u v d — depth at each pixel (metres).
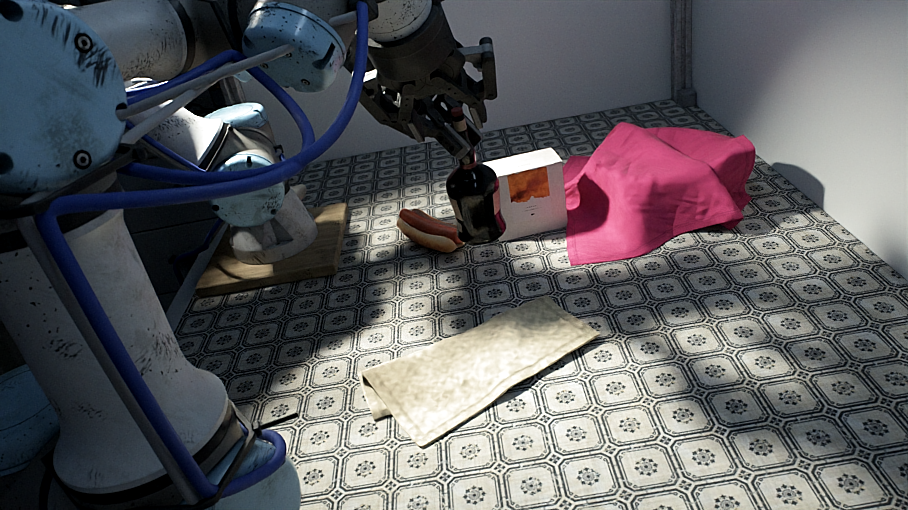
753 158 0.834
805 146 0.868
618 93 1.274
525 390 0.659
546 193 0.894
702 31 1.145
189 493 0.313
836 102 0.779
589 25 1.206
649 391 0.630
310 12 0.394
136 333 0.308
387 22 0.509
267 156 0.796
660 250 0.835
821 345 0.643
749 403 0.596
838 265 0.747
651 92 1.277
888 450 0.529
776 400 0.594
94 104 0.263
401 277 0.882
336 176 1.227
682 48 1.214
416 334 0.769
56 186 0.254
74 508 0.358
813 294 0.711
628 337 0.702
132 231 1.930
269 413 0.693
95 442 0.314
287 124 1.264
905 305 0.672
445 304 0.811
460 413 0.642
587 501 0.536
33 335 0.286
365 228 1.024
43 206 0.241
